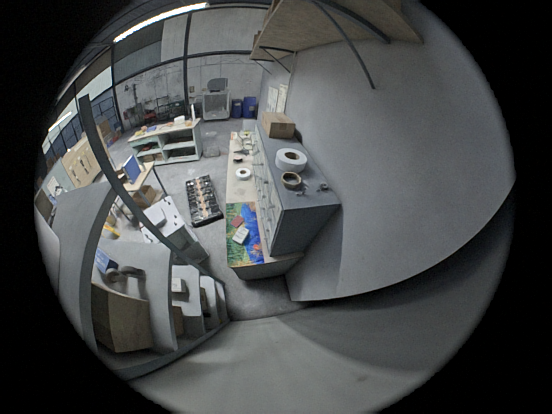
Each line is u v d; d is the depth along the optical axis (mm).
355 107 424
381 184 376
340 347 226
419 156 227
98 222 120
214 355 260
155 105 4550
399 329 149
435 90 108
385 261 342
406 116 234
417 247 233
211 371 140
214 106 4540
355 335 266
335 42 365
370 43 213
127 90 2993
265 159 781
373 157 396
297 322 742
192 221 1761
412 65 130
